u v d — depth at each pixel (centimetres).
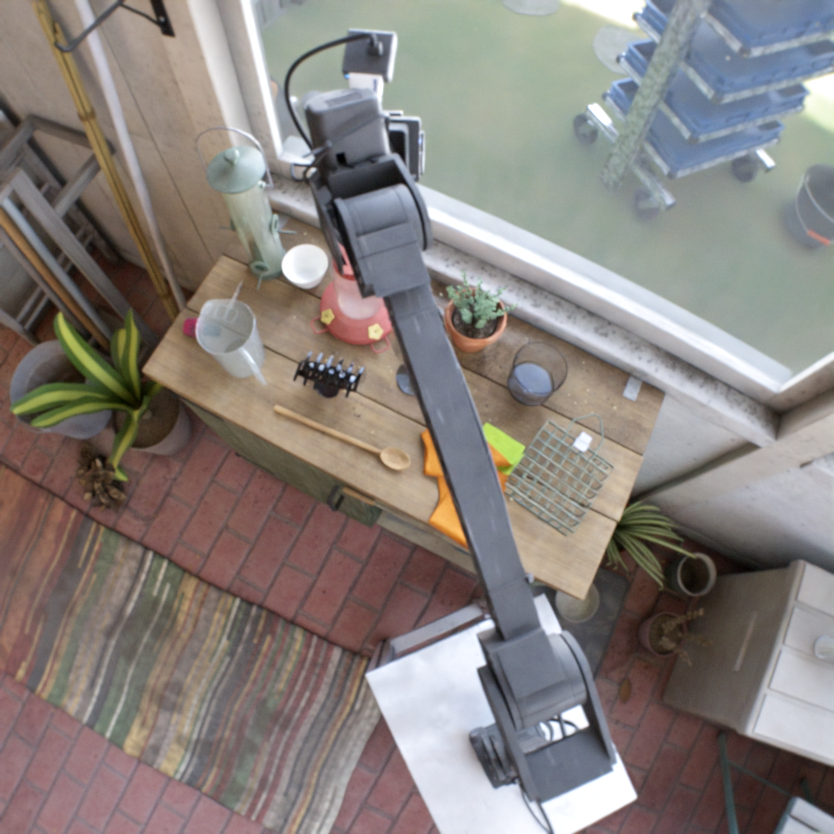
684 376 100.0
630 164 195.2
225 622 163.2
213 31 75.2
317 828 146.5
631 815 149.6
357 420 99.2
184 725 154.0
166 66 86.6
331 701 158.1
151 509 172.6
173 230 153.3
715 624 150.9
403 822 148.7
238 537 171.4
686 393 99.4
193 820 146.0
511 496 95.9
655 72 155.3
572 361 103.3
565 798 88.2
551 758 44.6
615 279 97.4
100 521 170.9
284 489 176.1
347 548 171.5
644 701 160.0
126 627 161.5
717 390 99.5
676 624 146.0
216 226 138.3
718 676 135.9
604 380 102.5
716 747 155.5
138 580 165.5
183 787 148.9
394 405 100.1
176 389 99.9
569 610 166.8
